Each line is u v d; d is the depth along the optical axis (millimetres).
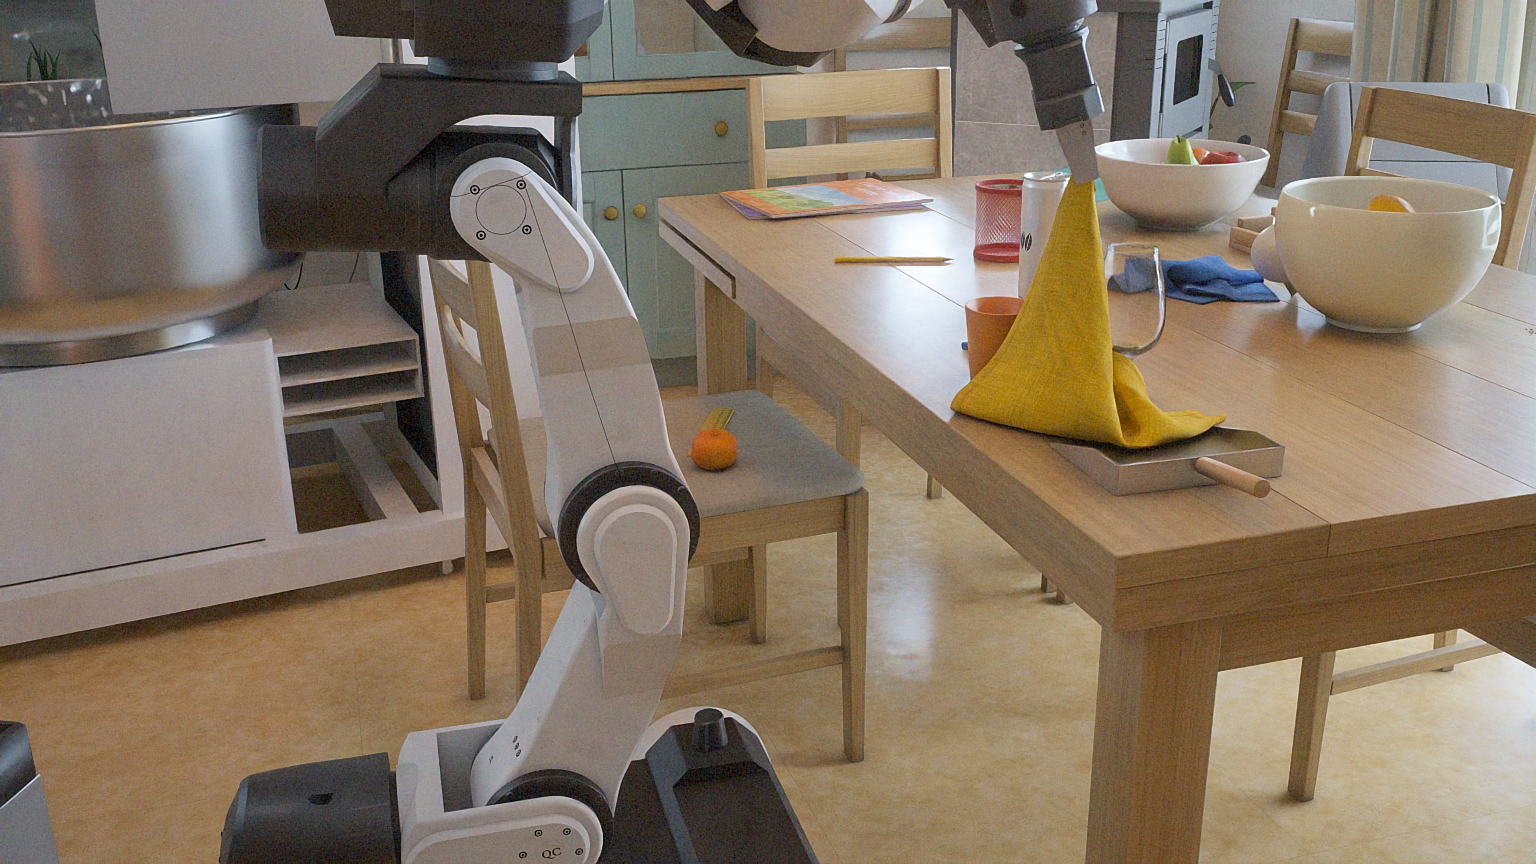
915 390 1434
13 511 2471
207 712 2336
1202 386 1434
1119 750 1198
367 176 1278
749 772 1802
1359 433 1301
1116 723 1197
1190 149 2036
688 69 3655
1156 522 1120
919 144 2879
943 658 2470
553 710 1511
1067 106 1220
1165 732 1172
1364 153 2494
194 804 2094
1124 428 1309
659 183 3675
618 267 3714
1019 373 1326
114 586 2513
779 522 2005
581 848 1518
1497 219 1534
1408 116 2396
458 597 2716
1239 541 1093
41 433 2454
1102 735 1223
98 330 2361
